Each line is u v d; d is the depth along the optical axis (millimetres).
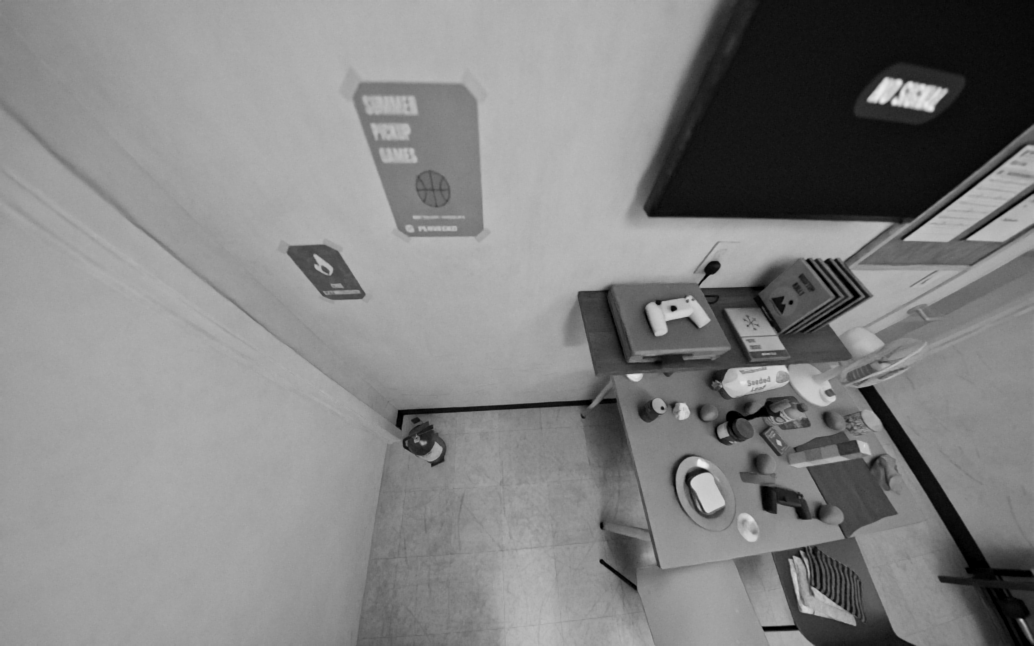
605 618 1274
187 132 416
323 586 996
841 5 285
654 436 1024
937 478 1517
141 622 457
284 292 748
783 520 885
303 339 869
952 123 390
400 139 457
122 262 421
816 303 652
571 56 383
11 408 326
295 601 852
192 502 571
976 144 417
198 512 582
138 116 388
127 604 440
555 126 458
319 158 472
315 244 623
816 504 910
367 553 1344
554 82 408
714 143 416
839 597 936
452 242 649
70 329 394
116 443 448
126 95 365
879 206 525
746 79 347
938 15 286
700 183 472
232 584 648
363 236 616
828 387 1124
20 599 314
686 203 504
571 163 512
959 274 865
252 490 727
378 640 1206
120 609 429
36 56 309
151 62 341
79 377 403
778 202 510
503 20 348
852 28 302
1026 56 309
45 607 338
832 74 342
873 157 439
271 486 793
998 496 1264
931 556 1392
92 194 375
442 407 1687
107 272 426
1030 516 1146
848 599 932
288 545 843
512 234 641
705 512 869
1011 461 1224
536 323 966
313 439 993
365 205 554
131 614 443
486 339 1035
